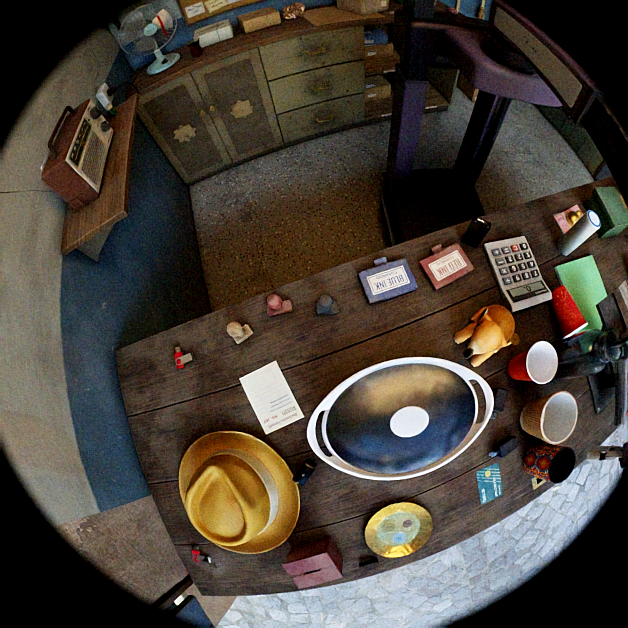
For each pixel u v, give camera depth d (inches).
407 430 17.65
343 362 24.18
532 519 41.92
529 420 19.02
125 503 18.01
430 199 53.92
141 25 31.68
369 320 24.97
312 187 69.68
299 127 66.91
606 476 40.51
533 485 18.81
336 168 70.81
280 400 23.69
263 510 18.47
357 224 65.65
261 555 19.55
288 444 22.61
